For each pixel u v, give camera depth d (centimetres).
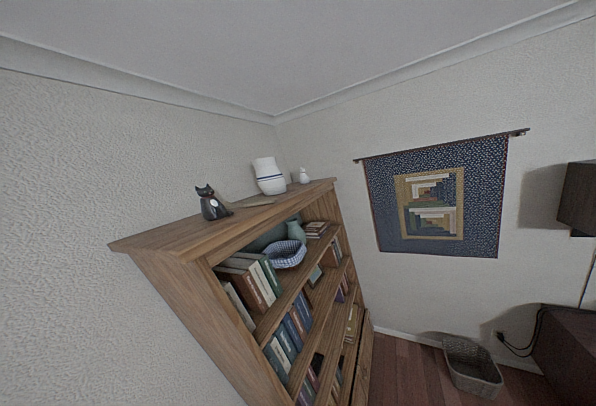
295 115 99.1
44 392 32.6
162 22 34.0
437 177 84.9
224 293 33.7
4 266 30.7
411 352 132.2
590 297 82.2
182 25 35.4
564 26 54.9
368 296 139.6
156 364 46.9
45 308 33.6
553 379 89.0
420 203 93.1
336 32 45.3
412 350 133.4
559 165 68.0
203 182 64.4
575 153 65.1
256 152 91.7
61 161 37.2
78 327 36.7
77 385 35.8
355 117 88.8
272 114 99.6
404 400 107.8
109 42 36.1
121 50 38.6
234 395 65.3
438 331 126.8
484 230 86.8
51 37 32.9
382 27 46.6
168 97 55.8
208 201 42.6
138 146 49.0
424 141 81.7
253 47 45.1
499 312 102.7
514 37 58.6
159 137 53.7
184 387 51.8
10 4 26.7
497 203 80.0
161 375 47.6
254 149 90.6
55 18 29.8
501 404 99.1
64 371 34.6
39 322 32.9
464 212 86.7
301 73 61.9
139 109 50.1
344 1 36.8
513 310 99.0
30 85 35.0
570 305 86.8
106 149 43.4
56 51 35.1
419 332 134.5
